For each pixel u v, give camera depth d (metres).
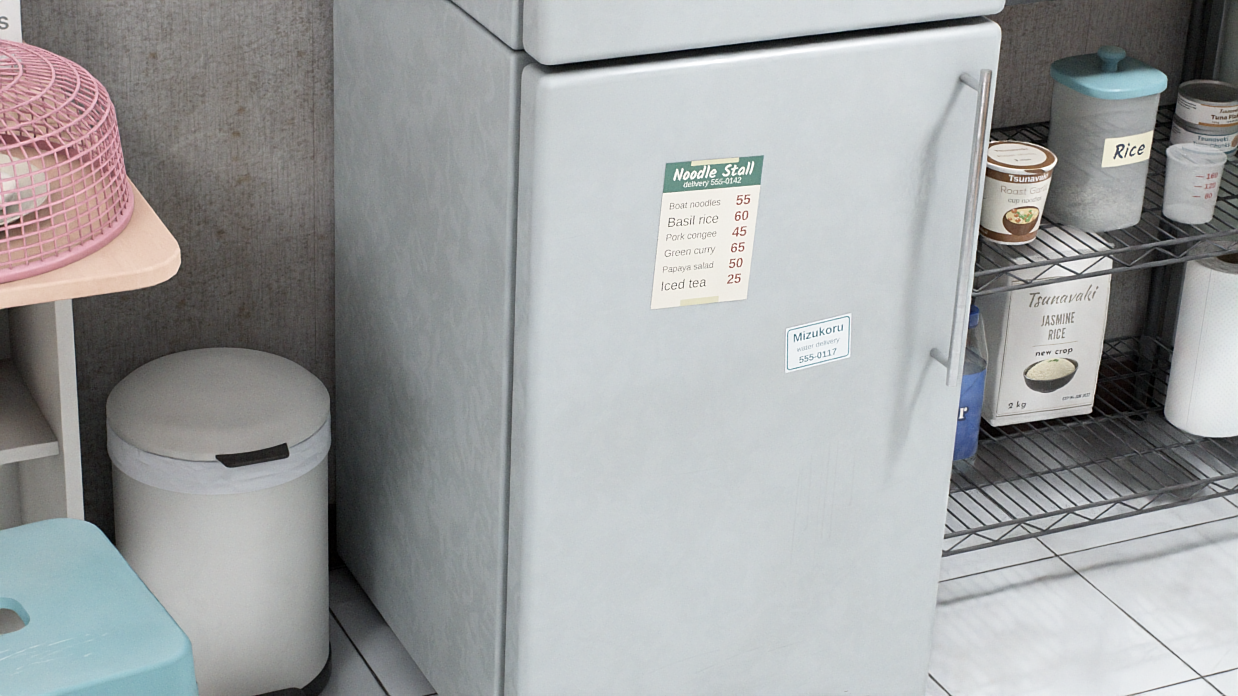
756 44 2.382
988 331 3.206
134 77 2.739
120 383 2.743
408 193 2.634
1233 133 3.183
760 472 2.572
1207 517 3.317
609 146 2.331
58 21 2.676
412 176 2.615
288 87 2.824
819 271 2.498
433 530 2.725
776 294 2.486
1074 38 3.280
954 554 3.000
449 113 2.490
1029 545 3.230
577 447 2.458
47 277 2.096
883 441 2.627
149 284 2.128
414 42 2.549
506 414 2.485
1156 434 3.526
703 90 2.350
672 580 2.581
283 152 2.854
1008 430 3.497
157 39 2.733
